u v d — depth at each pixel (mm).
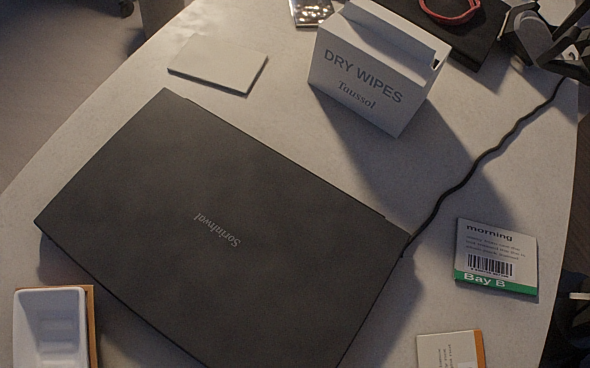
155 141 509
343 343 413
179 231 455
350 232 478
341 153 566
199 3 695
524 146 616
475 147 600
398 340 447
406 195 544
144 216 458
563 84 715
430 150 587
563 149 626
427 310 468
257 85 610
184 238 452
